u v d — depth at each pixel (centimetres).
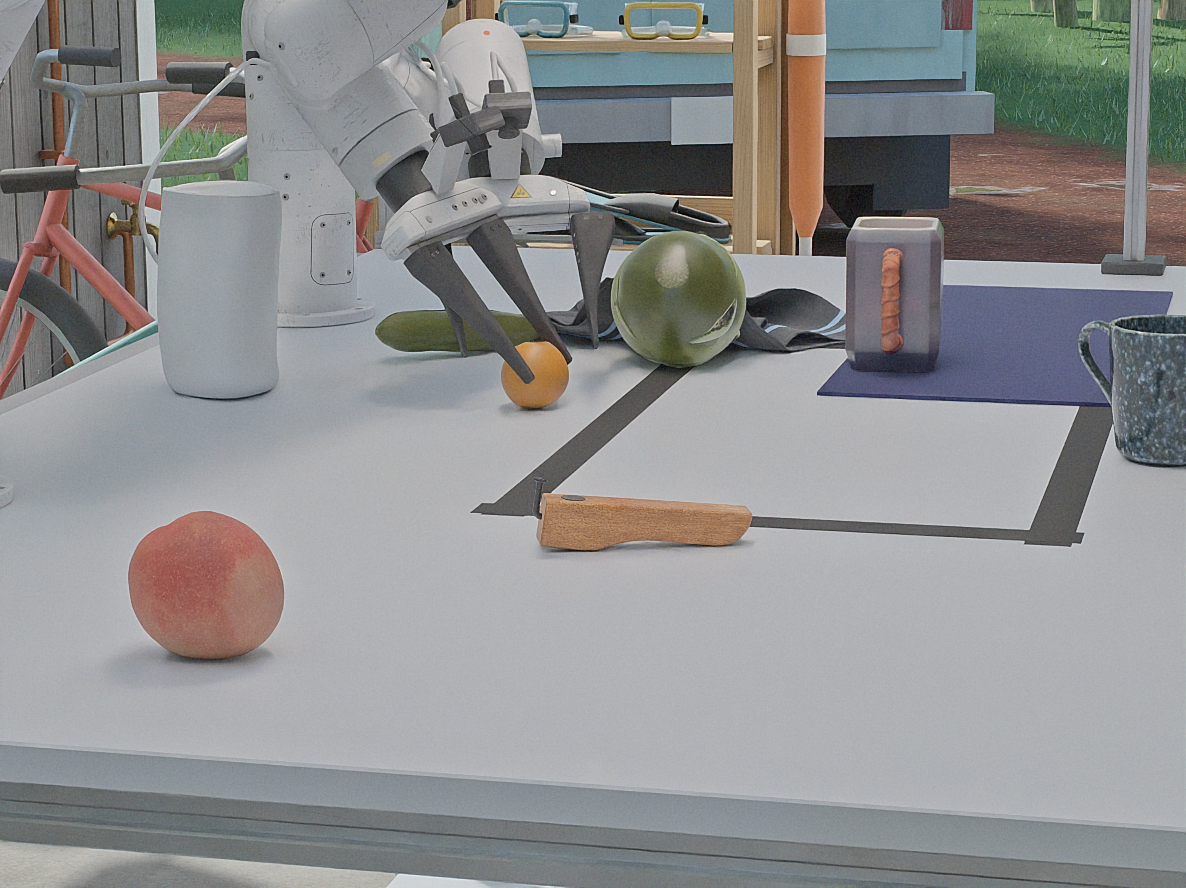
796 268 287.9
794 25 561.2
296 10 209.7
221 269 220.1
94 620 160.2
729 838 130.9
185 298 220.9
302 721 141.6
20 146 551.1
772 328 245.6
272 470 197.8
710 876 132.5
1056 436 207.1
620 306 232.7
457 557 173.6
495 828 134.5
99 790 139.2
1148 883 127.5
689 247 231.0
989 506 185.8
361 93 216.6
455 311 215.1
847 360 235.5
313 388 227.1
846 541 176.8
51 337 568.4
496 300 269.4
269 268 223.3
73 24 570.9
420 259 213.6
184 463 200.2
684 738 138.5
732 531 175.5
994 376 228.2
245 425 213.0
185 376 222.3
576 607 162.2
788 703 144.0
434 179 216.8
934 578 167.9
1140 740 137.8
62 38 566.4
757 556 173.3
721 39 555.1
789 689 146.4
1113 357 197.3
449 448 204.5
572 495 175.4
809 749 136.8
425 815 135.3
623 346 244.7
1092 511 184.2
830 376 228.6
